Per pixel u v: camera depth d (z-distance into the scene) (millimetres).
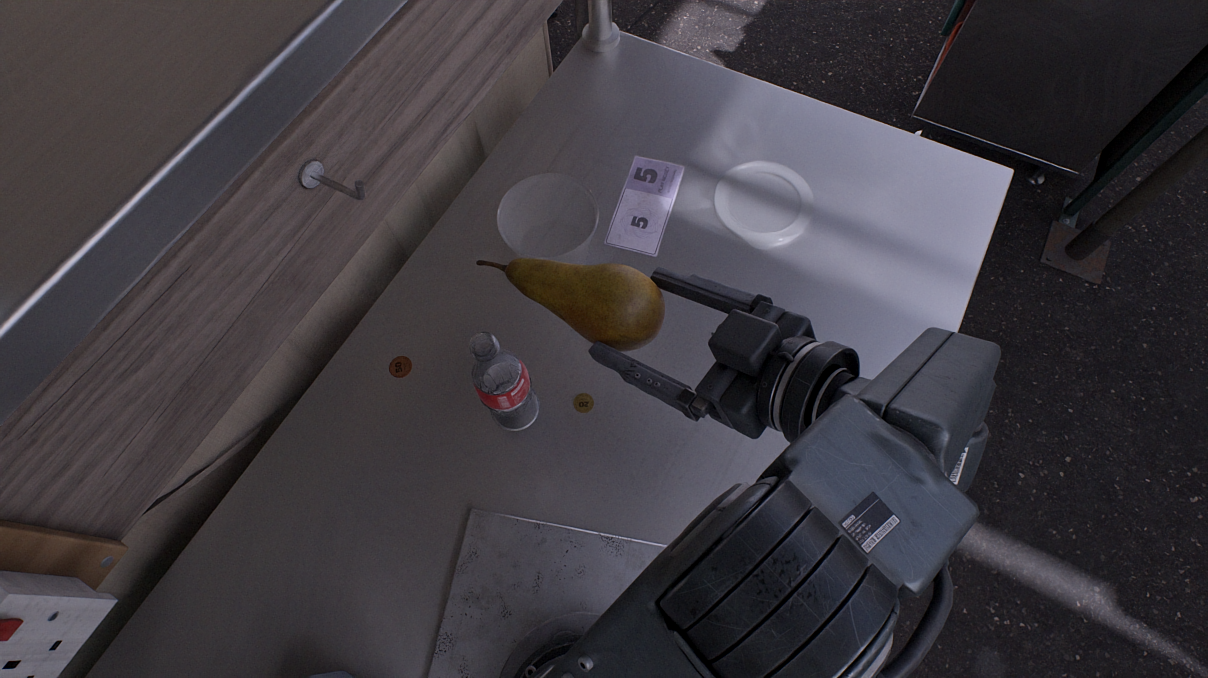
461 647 570
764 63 2034
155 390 439
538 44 1073
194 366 460
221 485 781
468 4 559
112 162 183
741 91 860
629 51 902
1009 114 1618
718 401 408
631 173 808
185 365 453
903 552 203
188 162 187
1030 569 1364
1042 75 1499
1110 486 1430
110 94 195
